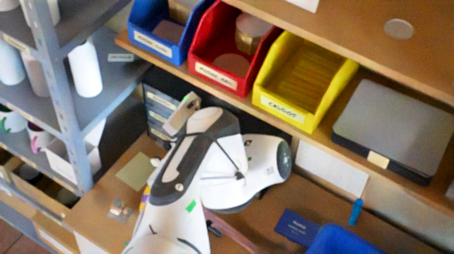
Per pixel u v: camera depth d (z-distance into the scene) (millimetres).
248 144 1036
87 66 1543
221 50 1376
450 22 1061
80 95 1636
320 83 1310
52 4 1325
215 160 950
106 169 1821
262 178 996
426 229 1626
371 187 1641
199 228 810
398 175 1175
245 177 980
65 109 1441
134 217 1650
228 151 952
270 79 1307
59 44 1330
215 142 920
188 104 1077
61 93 1397
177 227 786
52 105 1609
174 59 1335
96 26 1402
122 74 1692
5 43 1541
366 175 1573
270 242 1617
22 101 1614
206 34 1323
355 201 1587
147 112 1746
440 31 1044
